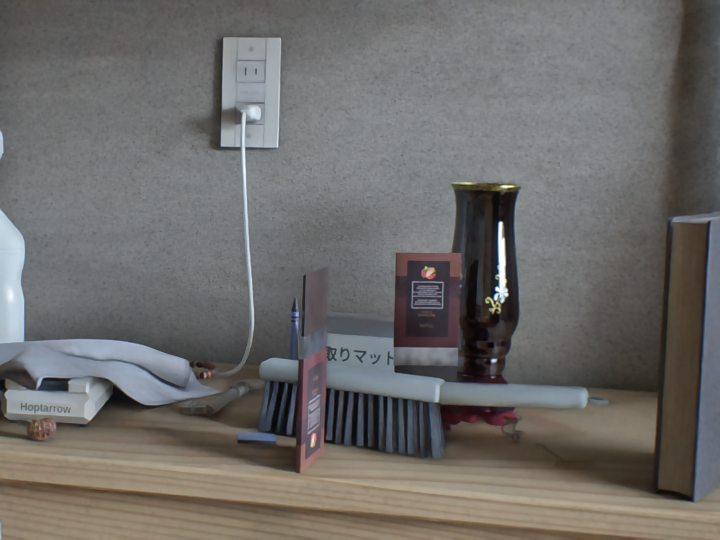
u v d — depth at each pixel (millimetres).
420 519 829
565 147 1179
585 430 989
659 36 1152
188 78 1255
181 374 1070
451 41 1194
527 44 1179
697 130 1151
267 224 1249
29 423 905
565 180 1181
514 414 1032
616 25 1159
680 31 1147
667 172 1160
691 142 1153
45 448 884
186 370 1070
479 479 833
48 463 865
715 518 768
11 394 954
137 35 1263
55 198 1297
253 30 1236
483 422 1008
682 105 1152
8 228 1175
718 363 810
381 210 1223
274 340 1258
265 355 1261
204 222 1264
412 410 892
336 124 1225
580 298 1187
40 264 1307
